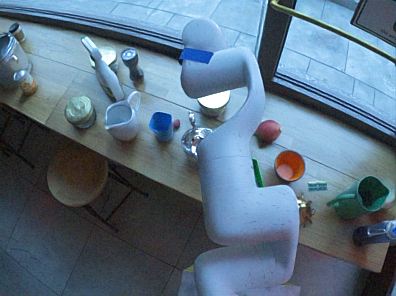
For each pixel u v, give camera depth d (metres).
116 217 1.672
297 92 0.916
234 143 0.420
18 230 1.655
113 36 1.095
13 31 1.074
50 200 1.726
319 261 1.505
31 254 1.593
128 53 0.882
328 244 0.777
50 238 1.633
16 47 0.953
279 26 0.698
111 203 1.705
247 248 0.454
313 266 1.498
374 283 1.308
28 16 1.194
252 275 0.424
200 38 0.484
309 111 0.941
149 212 1.675
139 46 1.083
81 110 0.897
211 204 0.400
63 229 1.653
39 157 1.844
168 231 1.629
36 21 1.215
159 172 0.890
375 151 0.874
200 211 1.663
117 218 1.669
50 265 1.567
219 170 0.407
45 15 1.150
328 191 0.837
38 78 1.066
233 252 0.449
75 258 1.584
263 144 0.906
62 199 1.131
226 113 0.952
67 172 1.176
